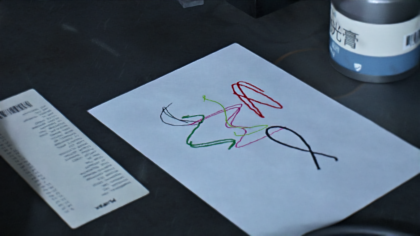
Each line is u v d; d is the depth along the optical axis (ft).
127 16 3.072
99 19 3.061
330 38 2.791
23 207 2.350
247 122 2.596
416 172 2.409
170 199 2.359
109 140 2.555
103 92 2.735
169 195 2.371
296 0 3.107
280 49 2.891
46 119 2.633
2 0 3.177
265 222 2.278
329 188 2.369
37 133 2.583
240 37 2.951
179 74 2.791
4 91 2.752
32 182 2.419
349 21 2.681
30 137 2.570
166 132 2.571
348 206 2.314
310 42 2.917
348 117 2.601
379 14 2.626
